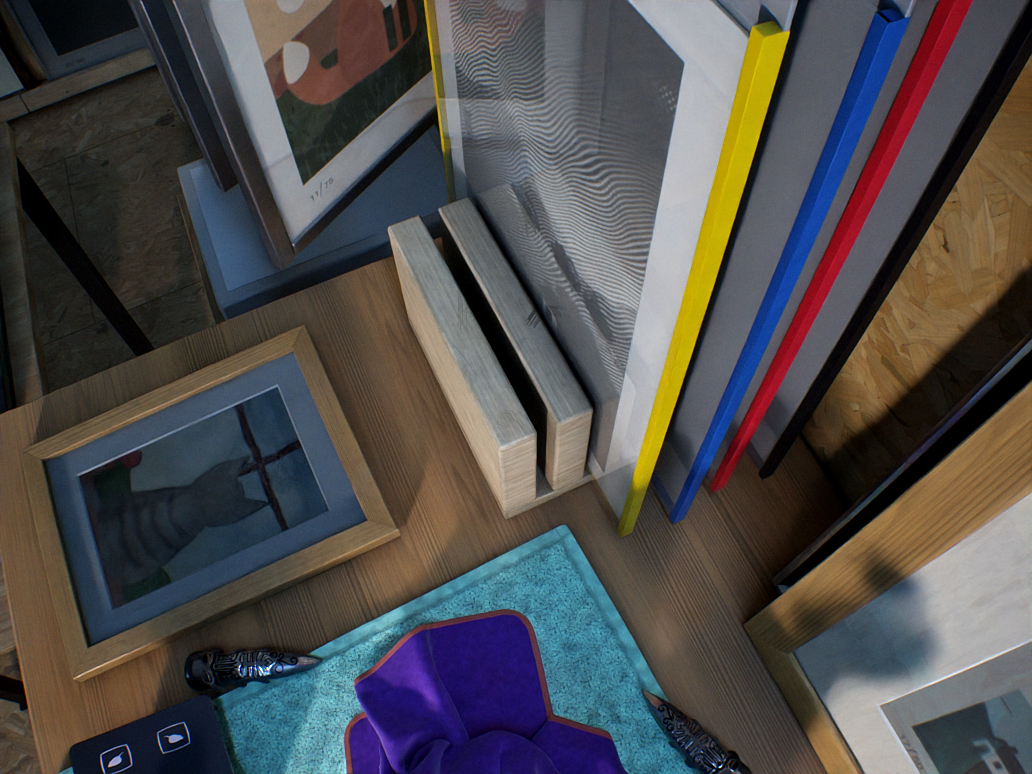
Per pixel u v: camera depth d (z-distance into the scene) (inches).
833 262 14.18
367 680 21.60
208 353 27.32
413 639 21.69
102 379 26.89
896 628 16.67
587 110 14.15
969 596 14.39
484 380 20.79
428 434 25.74
